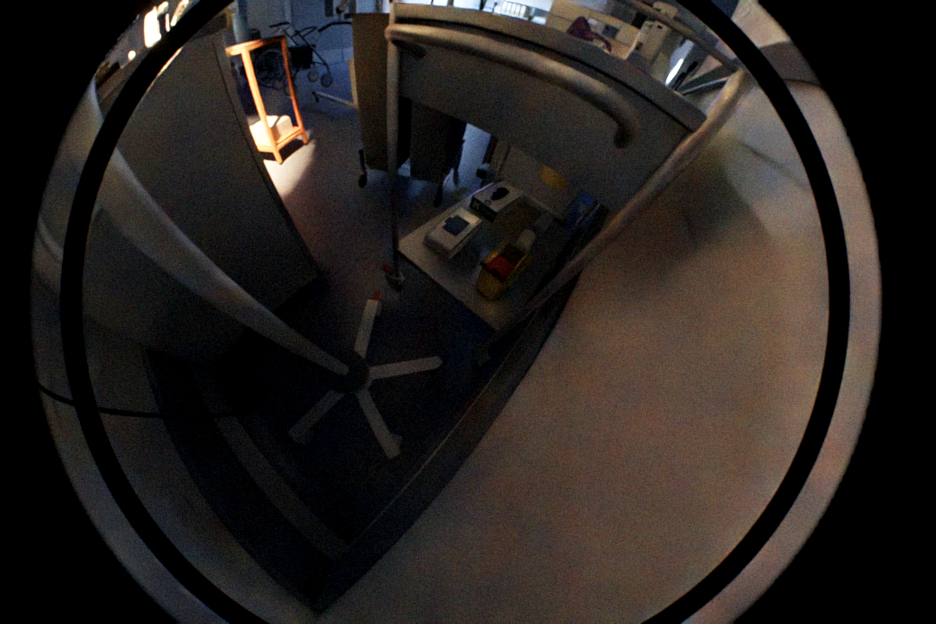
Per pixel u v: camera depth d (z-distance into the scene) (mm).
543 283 1104
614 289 341
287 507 380
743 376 73
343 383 505
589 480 130
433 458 454
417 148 967
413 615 105
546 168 787
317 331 782
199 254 110
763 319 74
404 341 836
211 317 465
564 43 132
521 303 656
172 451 214
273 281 610
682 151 134
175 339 379
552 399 281
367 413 582
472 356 845
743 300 97
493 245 745
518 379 445
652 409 128
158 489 129
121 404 152
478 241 740
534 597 74
